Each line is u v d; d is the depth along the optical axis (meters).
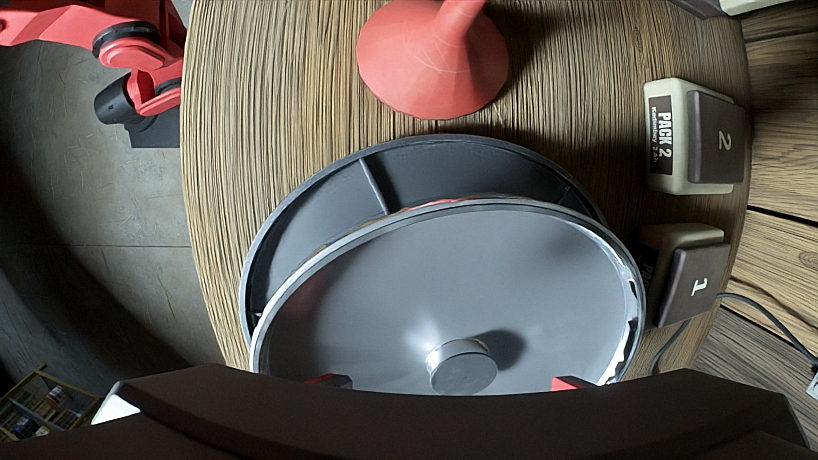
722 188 0.182
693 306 0.195
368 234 0.116
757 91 0.195
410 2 0.147
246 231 0.199
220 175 0.187
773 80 0.165
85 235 0.987
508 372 0.183
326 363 0.156
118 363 1.181
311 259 0.118
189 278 1.094
